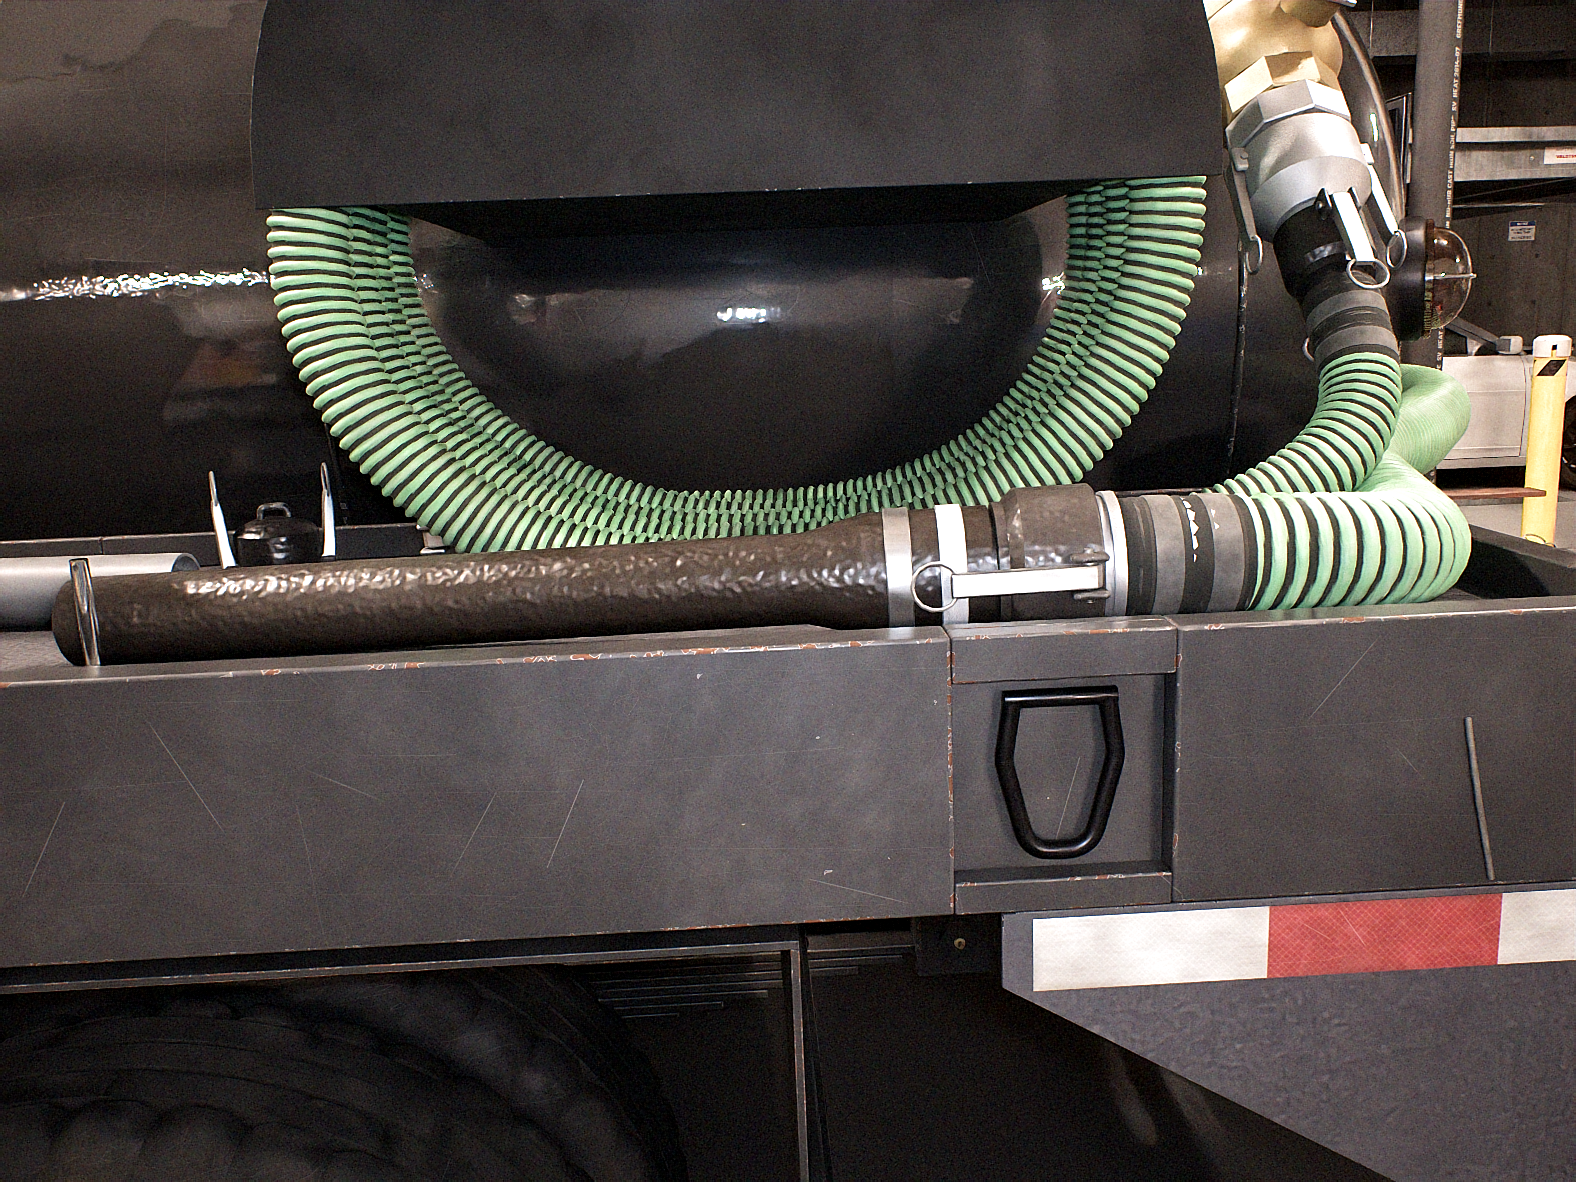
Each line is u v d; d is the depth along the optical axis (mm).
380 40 957
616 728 796
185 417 1412
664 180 985
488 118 971
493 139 974
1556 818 836
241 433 1422
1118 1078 2301
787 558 904
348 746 791
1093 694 813
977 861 848
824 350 1424
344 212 1010
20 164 1378
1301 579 882
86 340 1385
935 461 1290
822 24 968
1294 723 815
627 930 823
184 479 1440
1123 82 986
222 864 802
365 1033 1066
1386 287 1508
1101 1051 2387
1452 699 817
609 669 789
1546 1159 886
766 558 905
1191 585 880
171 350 1391
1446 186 5166
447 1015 1169
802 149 985
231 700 782
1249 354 1447
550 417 1432
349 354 997
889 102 981
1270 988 851
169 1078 953
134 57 1414
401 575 922
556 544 1022
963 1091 2280
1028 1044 2419
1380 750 821
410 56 960
